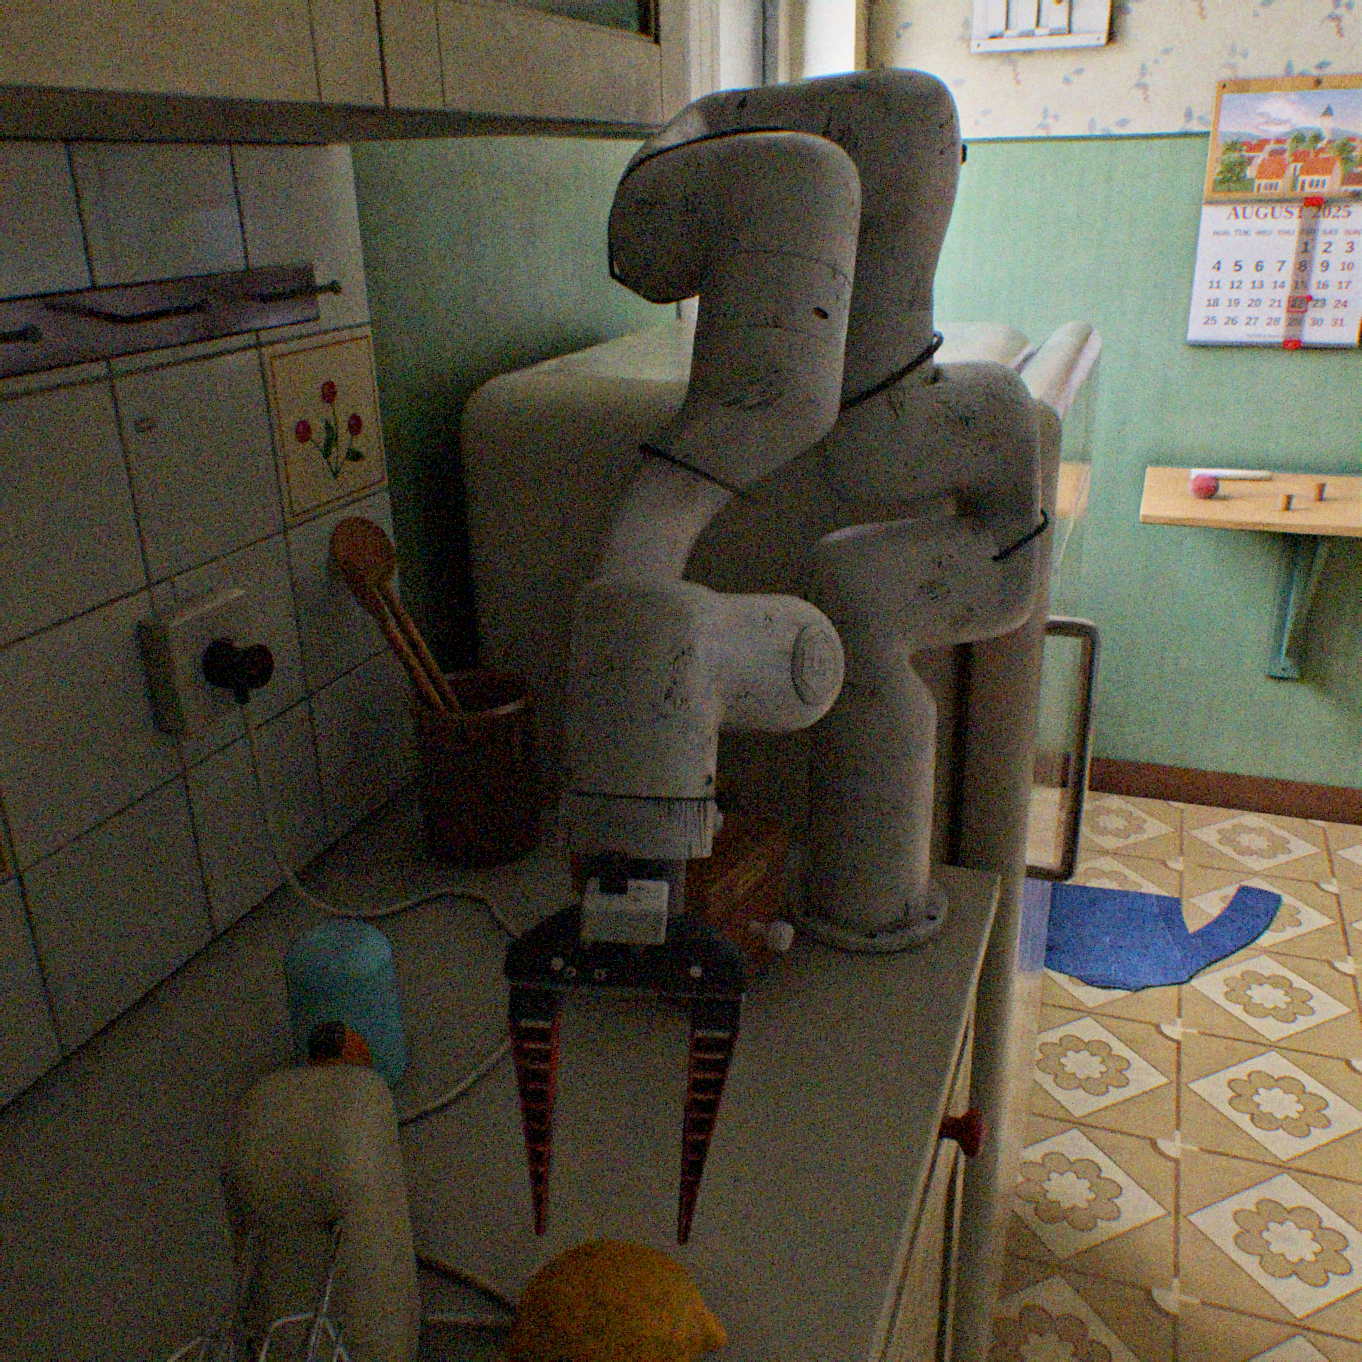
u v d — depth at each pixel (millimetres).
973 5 2570
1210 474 2456
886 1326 670
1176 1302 1692
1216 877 2688
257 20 494
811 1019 889
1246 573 2773
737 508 1101
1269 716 2864
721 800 606
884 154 758
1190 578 2818
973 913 1009
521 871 1087
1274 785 2910
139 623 880
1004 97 2609
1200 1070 2121
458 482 1283
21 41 397
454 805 1070
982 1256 1309
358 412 1098
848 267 696
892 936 963
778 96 780
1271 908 2561
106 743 867
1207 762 2950
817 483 1068
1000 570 897
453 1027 890
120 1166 772
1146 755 2994
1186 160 2536
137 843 905
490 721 1044
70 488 815
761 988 924
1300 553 2665
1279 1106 2036
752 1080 831
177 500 906
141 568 880
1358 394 2577
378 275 1117
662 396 1113
